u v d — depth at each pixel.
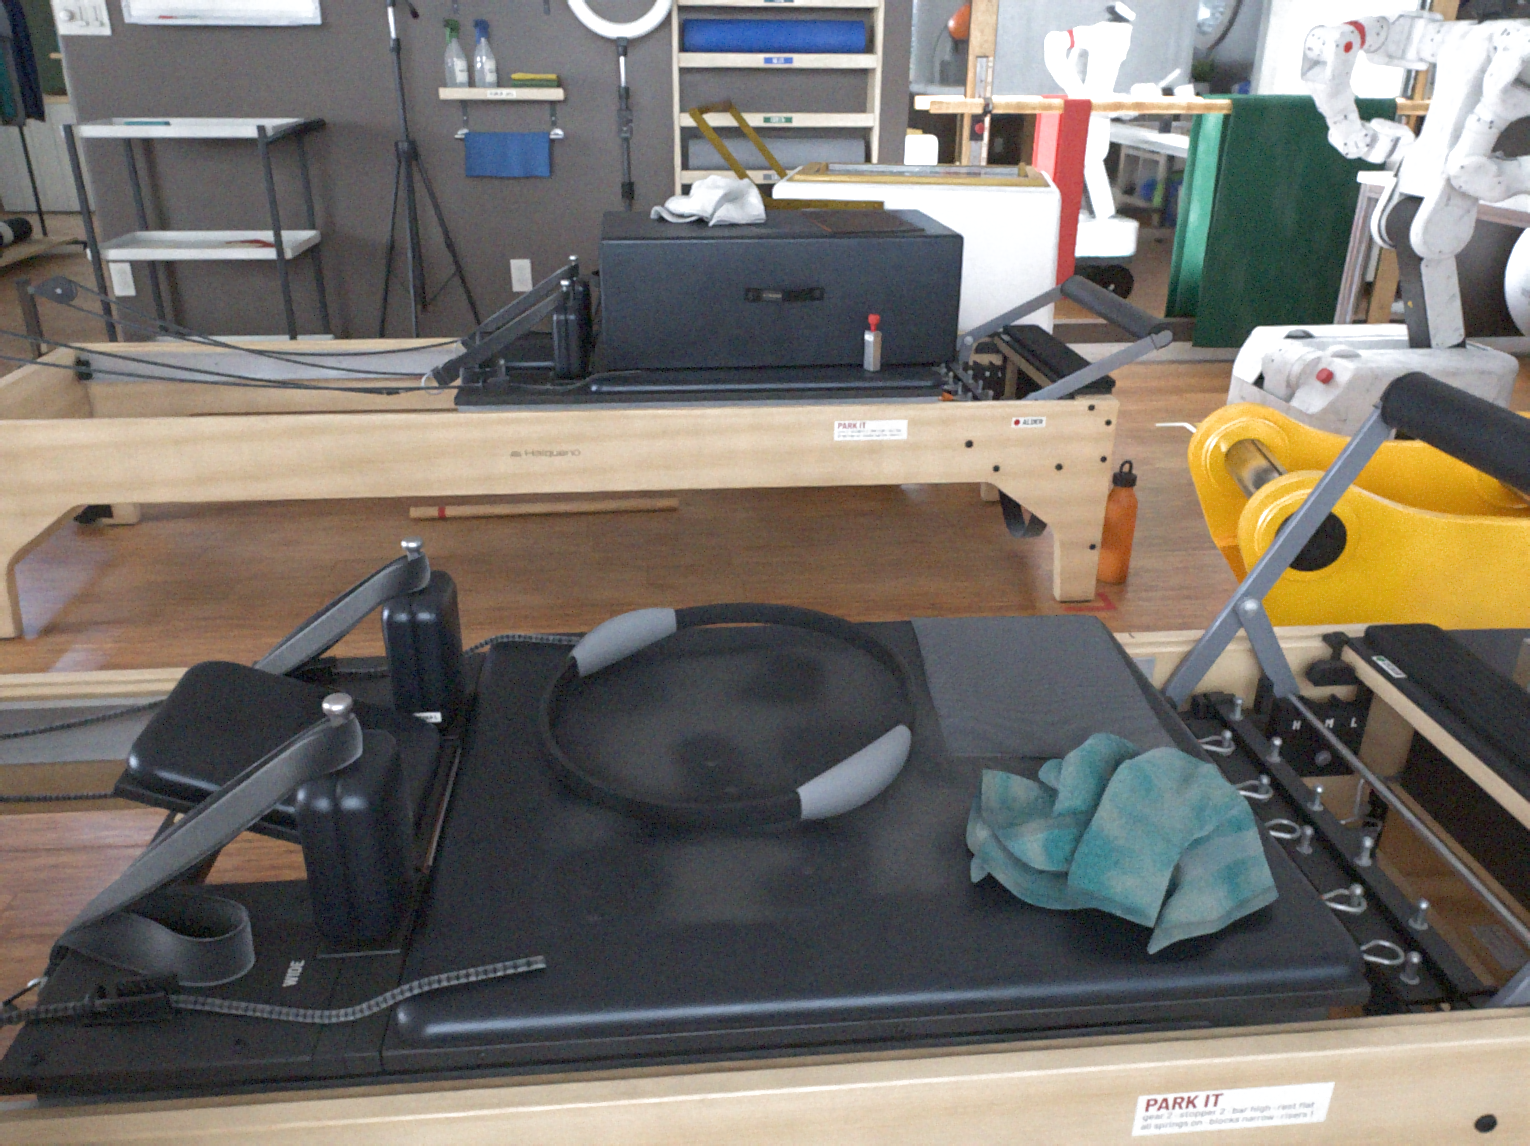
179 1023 0.851
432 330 4.365
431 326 4.358
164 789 0.958
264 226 4.166
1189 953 0.886
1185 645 1.465
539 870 0.968
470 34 3.984
